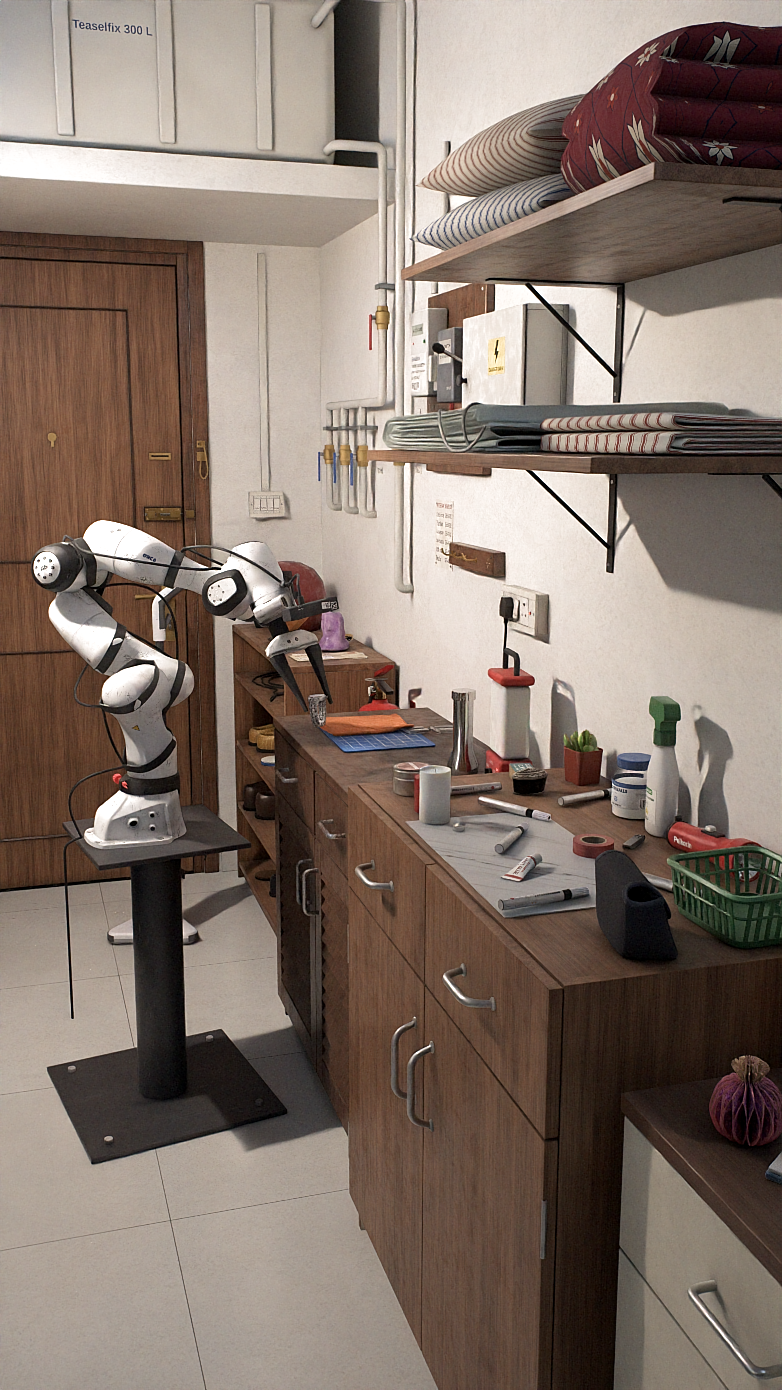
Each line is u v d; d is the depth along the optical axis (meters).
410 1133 2.014
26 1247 2.397
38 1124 2.823
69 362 4.008
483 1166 1.687
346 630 4.099
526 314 2.357
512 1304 1.610
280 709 3.687
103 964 3.678
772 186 1.340
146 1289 2.280
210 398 4.149
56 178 3.092
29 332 3.956
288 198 3.312
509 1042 1.569
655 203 1.430
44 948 3.793
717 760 1.954
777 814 1.807
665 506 2.066
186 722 4.342
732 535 1.880
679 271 1.985
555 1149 1.484
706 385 1.927
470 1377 1.790
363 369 3.739
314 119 3.319
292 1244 2.406
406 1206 2.059
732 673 1.900
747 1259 1.206
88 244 3.939
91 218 3.631
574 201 1.478
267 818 4.135
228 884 4.340
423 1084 1.933
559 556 2.475
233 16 3.214
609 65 2.172
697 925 1.624
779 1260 1.151
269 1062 3.104
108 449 4.093
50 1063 3.097
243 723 4.303
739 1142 1.329
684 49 1.326
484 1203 1.692
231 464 4.210
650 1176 1.388
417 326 3.001
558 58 2.362
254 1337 2.159
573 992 1.448
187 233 3.885
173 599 4.244
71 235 3.920
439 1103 1.858
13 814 4.230
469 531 2.952
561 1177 1.493
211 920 4.015
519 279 2.101
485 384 2.548
